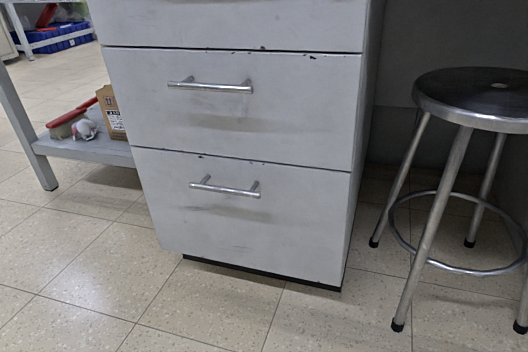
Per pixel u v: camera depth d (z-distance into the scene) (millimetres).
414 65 1094
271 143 599
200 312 824
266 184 650
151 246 1021
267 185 651
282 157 607
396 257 942
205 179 666
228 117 597
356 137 571
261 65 529
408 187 1212
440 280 871
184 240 815
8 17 3415
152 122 654
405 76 1119
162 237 834
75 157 1146
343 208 626
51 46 3280
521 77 625
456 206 1113
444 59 1059
